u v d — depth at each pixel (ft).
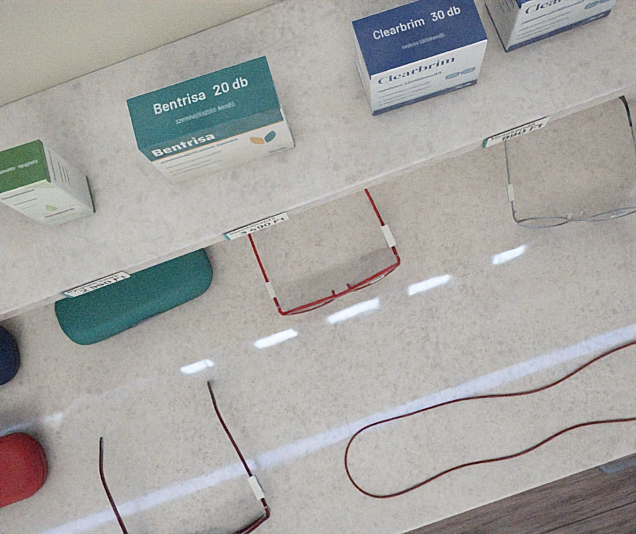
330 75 1.667
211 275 2.404
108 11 1.544
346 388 2.373
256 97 1.427
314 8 1.701
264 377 2.406
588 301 2.348
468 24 1.446
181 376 2.434
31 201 1.500
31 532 2.389
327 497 2.317
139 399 2.434
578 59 1.616
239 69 1.441
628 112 2.322
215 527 2.334
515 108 1.610
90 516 2.379
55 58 1.637
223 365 2.427
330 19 1.692
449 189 2.460
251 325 2.442
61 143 1.702
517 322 2.358
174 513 2.355
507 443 2.293
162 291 2.342
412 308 2.399
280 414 2.379
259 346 2.426
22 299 1.642
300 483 2.333
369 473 2.317
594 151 2.435
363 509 2.299
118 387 2.448
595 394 2.293
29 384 2.481
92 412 2.442
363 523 2.292
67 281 1.639
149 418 2.419
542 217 2.258
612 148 2.431
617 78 1.599
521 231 2.410
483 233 2.421
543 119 1.605
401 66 1.444
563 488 4.720
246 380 2.410
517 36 1.571
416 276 2.417
